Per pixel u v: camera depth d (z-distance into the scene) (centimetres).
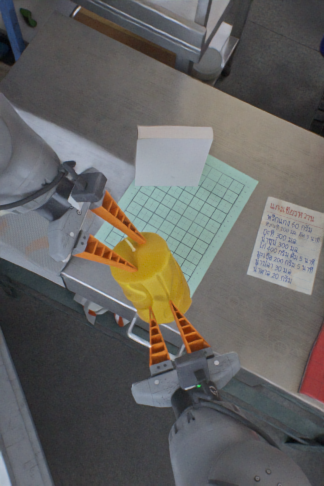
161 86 114.9
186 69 131.6
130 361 171.7
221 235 103.5
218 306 98.6
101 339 173.4
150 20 118.5
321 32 225.4
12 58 182.8
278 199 107.4
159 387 66.9
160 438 164.6
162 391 66.5
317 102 213.3
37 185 62.7
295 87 215.0
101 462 161.1
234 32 192.2
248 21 224.7
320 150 112.4
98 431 163.9
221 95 115.3
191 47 119.5
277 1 229.4
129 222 77.2
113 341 173.5
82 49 116.5
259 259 102.5
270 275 101.5
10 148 56.8
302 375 95.5
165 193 105.7
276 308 99.4
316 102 213.2
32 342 171.5
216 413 60.3
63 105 111.2
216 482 50.3
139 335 151.1
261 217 105.8
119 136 109.8
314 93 214.6
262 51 220.0
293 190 108.5
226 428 58.8
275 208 106.7
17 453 146.7
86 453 161.6
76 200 65.1
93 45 117.1
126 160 107.9
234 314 98.3
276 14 227.0
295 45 222.2
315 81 216.7
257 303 99.5
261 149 111.4
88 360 170.8
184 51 121.7
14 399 151.3
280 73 216.8
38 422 163.5
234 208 105.8
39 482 144.8
